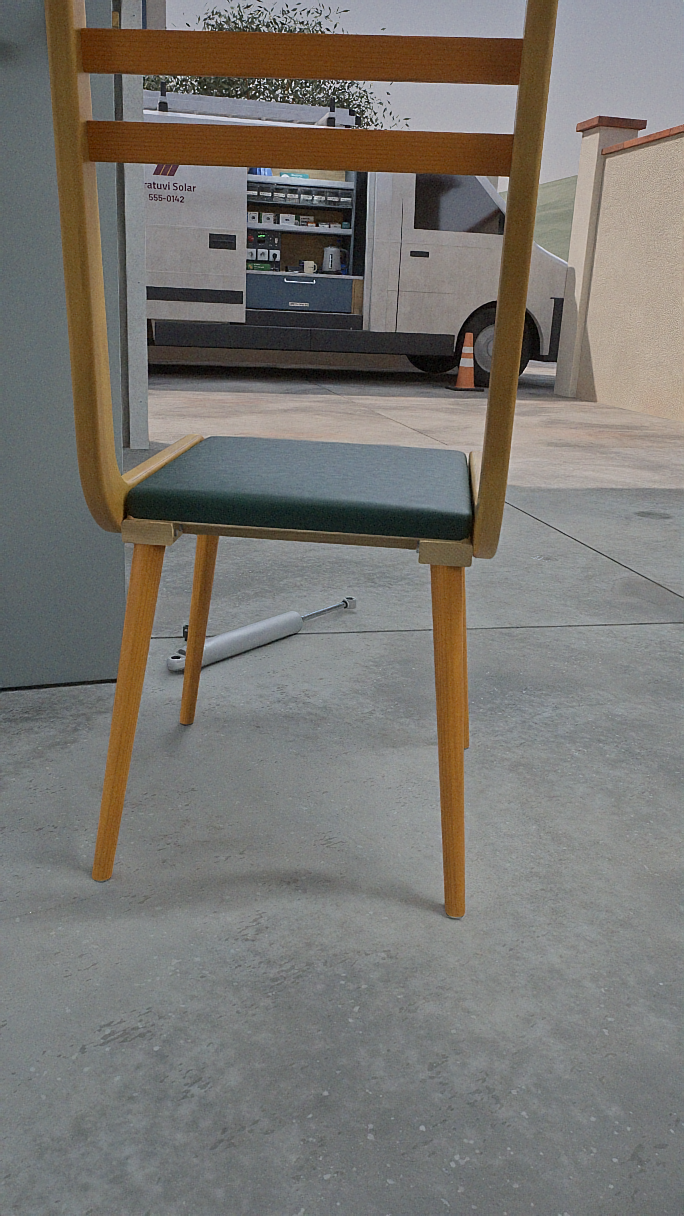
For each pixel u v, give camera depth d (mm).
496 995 929
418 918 1041
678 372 6338
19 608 1537
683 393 6287
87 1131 757
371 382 8321
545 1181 732
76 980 922
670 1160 756
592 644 1938
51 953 958
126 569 2308
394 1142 760
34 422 1459
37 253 1390
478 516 927
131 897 1053
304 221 8060
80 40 813
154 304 7446
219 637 1742
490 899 1081
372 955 978
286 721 1514
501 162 818
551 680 1737
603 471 4120
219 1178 722
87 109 839
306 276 7738
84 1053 834
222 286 7513
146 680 1648
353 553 2558
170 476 1061
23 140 1341
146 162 849
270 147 832
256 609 2056
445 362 9793
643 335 6752
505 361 858
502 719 1560
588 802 1307
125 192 3805
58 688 1597
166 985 921
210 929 1006
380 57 795
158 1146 746
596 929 1037
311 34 794
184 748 1407
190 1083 808
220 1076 816
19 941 973
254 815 1233
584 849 1191
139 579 1027
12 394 1437
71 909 1028
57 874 1088
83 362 899
